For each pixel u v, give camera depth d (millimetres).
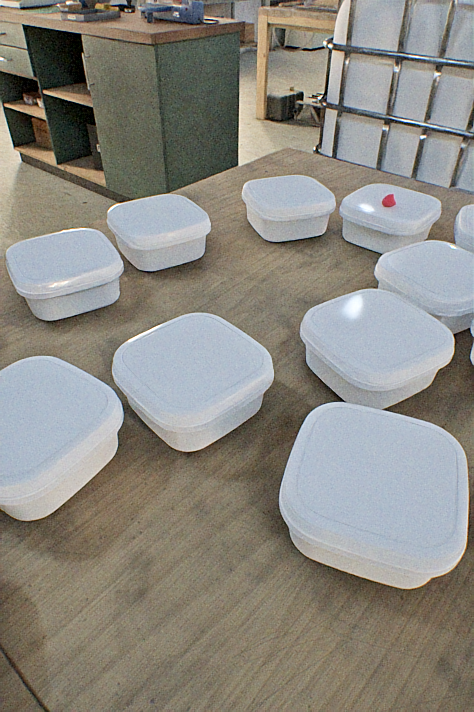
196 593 405
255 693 351
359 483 403
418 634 381
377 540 367
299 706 345
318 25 3847
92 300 697
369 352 534
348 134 2114
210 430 502
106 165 2954
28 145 3666
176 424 471
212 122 2738
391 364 520
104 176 3190
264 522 455
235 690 352
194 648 373
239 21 2572
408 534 370
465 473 415
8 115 3502
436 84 1776
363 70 1945
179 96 2495
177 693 351
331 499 393
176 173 2698
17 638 378
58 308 678
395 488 399
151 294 747
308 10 3914
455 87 1757
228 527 450
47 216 2978
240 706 345
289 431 539
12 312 709
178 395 482
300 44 7533
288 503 395
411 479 407
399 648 374
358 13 1866
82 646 374
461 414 560
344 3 1916
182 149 2658
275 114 4547
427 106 1829
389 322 574
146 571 419
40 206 3089
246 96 5307
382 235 821
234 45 2623
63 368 514
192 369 510
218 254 843
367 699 349
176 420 468
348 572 413
